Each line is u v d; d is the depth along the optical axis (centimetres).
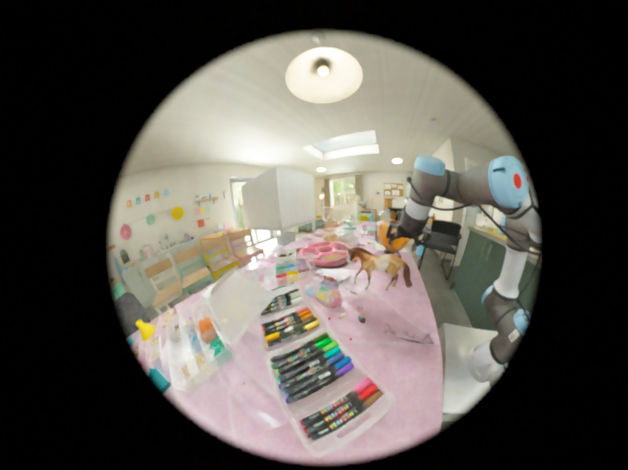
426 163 12.2
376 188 437.4
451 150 89.1
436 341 14.0
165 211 92.3
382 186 421.8
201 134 64.5
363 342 19.6
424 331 17.7
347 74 20.2
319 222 494.3
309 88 31.4
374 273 44.5
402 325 21.3
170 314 15.4
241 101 48.8
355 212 297.0
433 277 131.7
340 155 284.8
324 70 17.5
